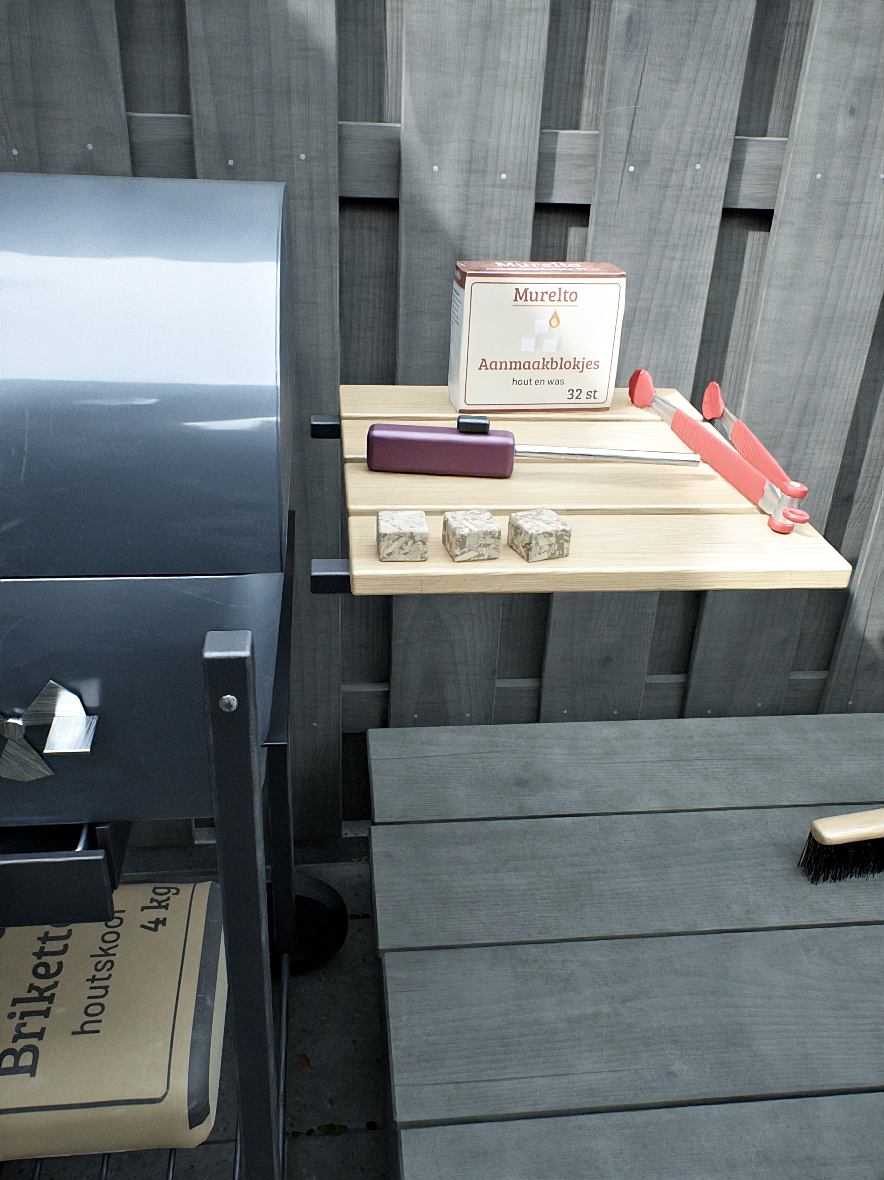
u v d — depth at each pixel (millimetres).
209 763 599
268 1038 658
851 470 1294
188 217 562
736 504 677
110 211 561
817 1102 870
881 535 1305
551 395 815
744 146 1075
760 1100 882
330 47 973
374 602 1306
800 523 619
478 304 770
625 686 1372
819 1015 948
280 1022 1136
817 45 1022
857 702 1431
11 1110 821
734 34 1008
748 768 1265
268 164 1016
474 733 1303
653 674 1411
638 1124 845
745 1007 952
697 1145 831
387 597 1305
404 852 1109
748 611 1337
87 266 518
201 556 519
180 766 598
